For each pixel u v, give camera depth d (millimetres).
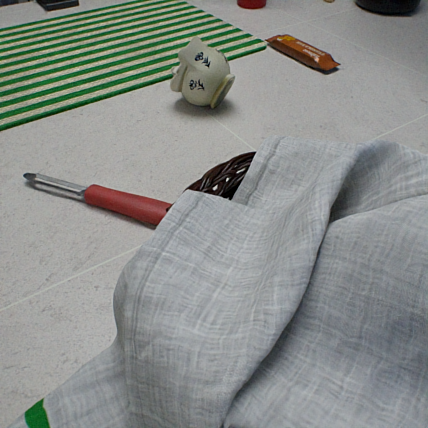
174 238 268
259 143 495
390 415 195
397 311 196
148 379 232
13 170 452
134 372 244
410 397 195
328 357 217
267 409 198
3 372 294
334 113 545
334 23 766
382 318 201
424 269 188
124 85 581
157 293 242
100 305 334
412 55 674
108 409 274
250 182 330
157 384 225
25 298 338
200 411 199
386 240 203
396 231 201
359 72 628
